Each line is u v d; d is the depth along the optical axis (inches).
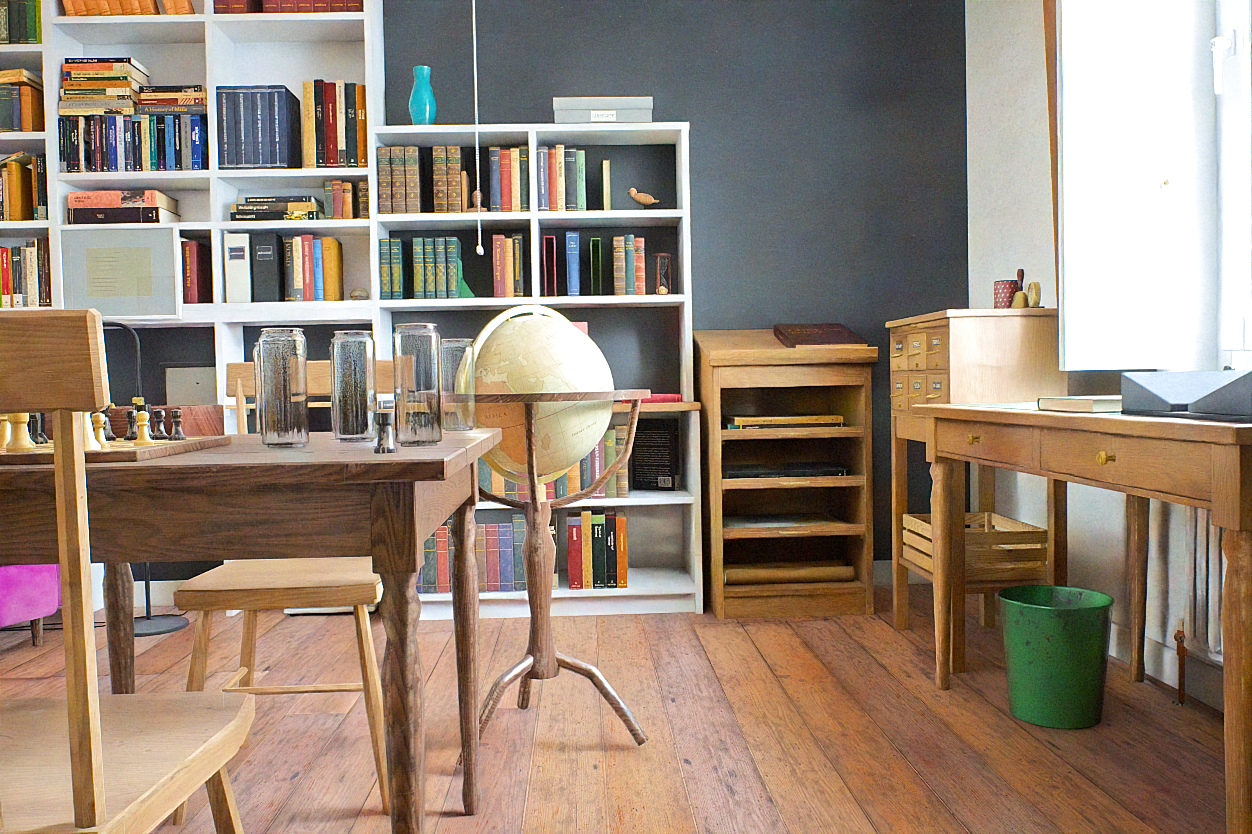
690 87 149.47
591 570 136.53
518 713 96.75
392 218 139.67
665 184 149.89
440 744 88.71
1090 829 69.08
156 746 40.49
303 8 138.45
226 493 46.43
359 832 71.29
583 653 117.91
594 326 150.30
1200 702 95.02
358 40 146.92
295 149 143.79
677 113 149.54
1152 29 99.78
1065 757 82.28
